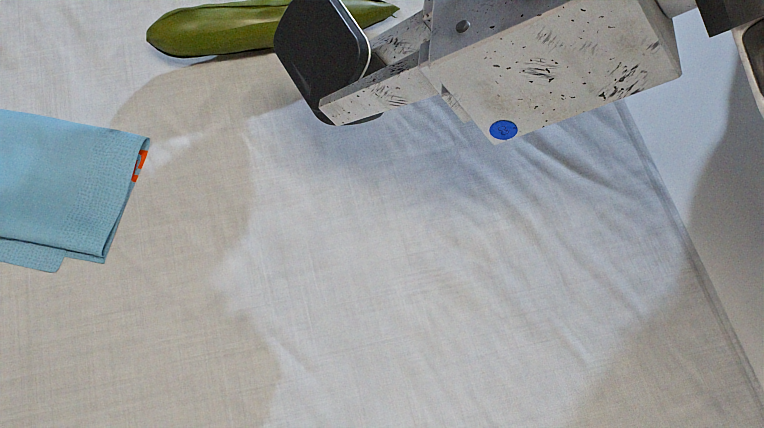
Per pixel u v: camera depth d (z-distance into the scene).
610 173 0.551
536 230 0.527
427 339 0.488
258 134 0.554
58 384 0.465
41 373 0.468
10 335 0.478
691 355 0.491
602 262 0.518
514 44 0.333
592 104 0.356
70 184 0.518
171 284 0.498
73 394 0.463
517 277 0.511
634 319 0.500
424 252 0.516
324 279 0.504
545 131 0.566
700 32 0.617
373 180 0.540
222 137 0.551
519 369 0.482
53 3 0.602
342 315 0.493
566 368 0.483
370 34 0.601
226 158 0.543
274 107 0.565
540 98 0.356
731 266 0.522
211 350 0.479
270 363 0.477
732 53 0.609
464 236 0.523
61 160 0.523
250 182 0.535
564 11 0.317
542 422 0.467
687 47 0.610
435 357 0.483
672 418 0.471
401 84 0.397
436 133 0.561
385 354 0.482
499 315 0.498
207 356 0.477
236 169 0.539
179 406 0.462
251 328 0.486
